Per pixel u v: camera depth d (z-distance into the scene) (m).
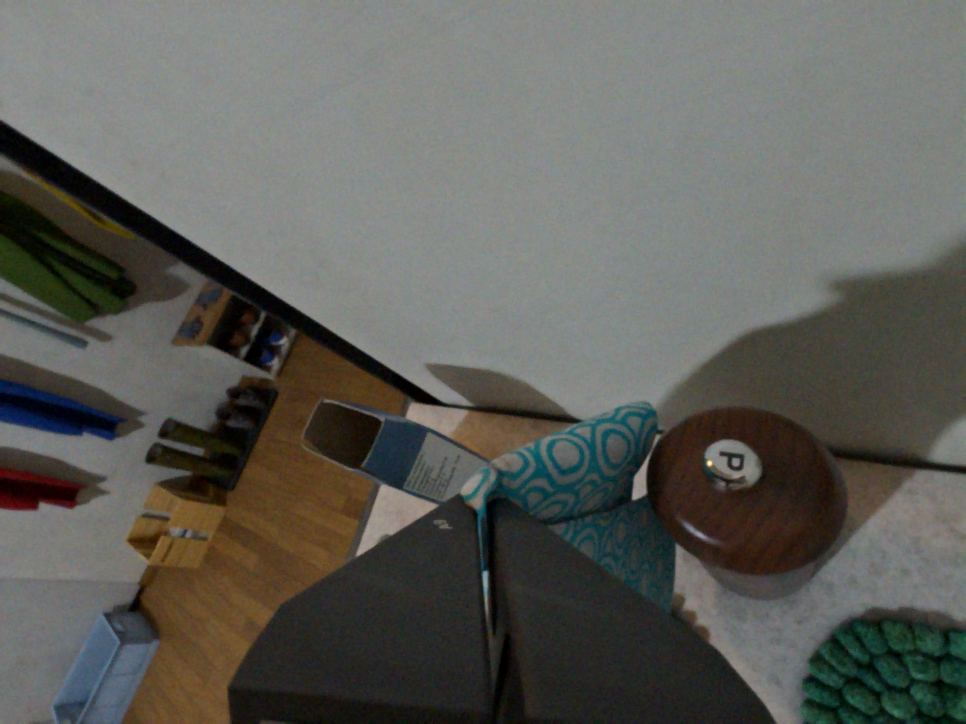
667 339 0.179
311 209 0.166
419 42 0.093
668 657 0.051
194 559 1.972
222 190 0.172
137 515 2.090
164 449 1.895
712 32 0.076
